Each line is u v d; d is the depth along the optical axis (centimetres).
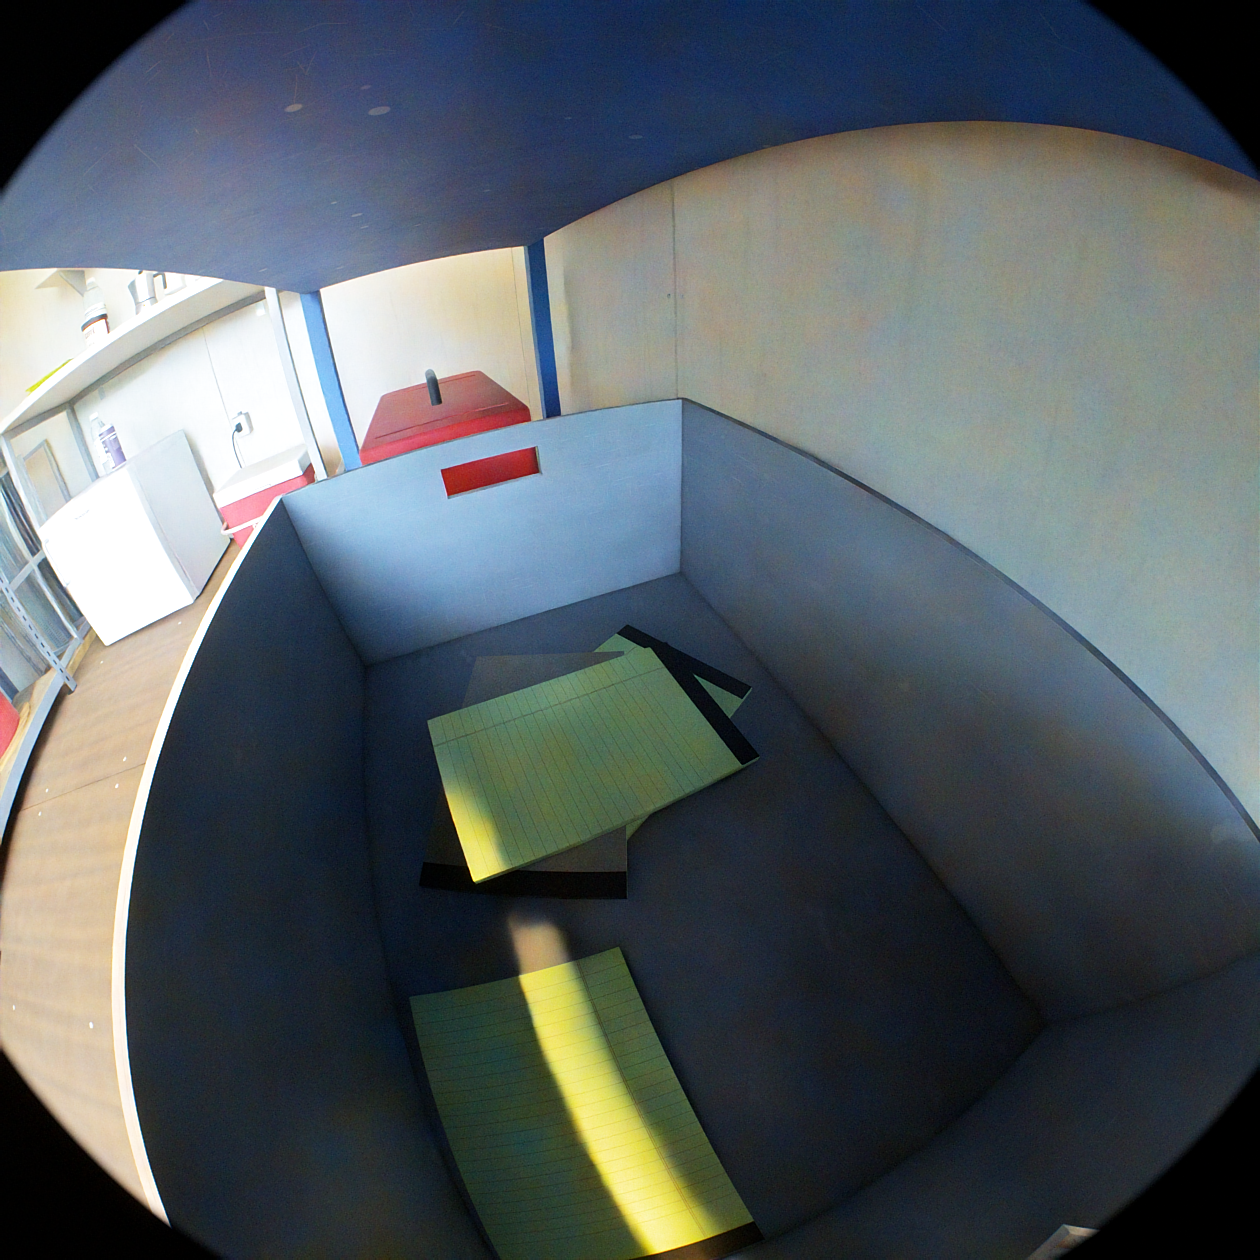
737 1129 14.3
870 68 8.9
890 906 24.3
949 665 22.0
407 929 24.3
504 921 25.4
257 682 21.4
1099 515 21.3
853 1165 10.9
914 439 35.2
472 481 54.0
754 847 29.1
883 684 27.7
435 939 24.0
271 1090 7.0
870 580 26.5
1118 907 11.3
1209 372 9.4
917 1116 12.4
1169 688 17.8
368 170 19.5
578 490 42.9
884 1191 8.2
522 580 46.4
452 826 29.4
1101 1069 6.2
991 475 29.2
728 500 39.6
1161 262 8.7
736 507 38.7
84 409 70.9
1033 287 18.6
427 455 34.7
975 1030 15.9
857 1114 13.7
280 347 81.5
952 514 34.3
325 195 21.1
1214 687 13.9
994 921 19.9
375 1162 8.0
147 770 10.5
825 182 28.6
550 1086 16.5
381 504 35.3
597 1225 9.0
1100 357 16.7
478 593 45.1
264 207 17.8
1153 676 19.1
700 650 44.5
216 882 11.6
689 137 23.0
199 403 102.3
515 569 45.3
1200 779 8.1
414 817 31.2
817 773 33.3
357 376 130.3
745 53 9.9
